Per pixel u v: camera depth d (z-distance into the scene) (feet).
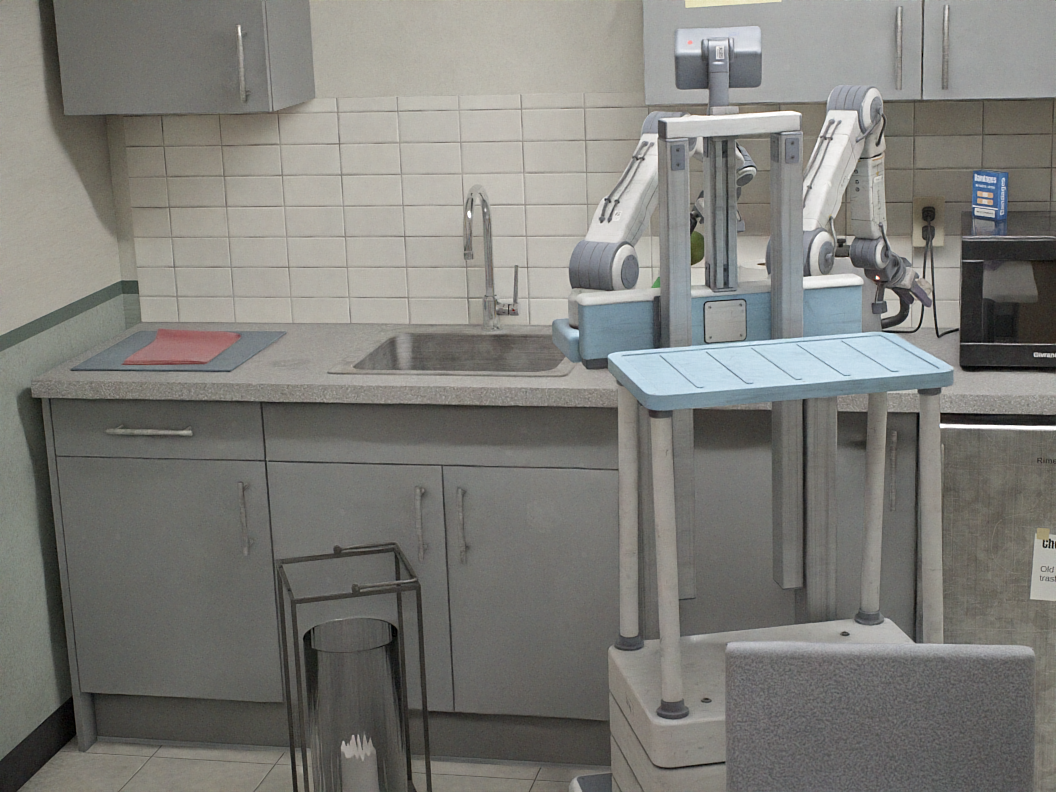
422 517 13.530
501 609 13.579
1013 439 12.353
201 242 15.380
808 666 9.103
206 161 15.195
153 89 14.015
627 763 10.589
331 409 13.469
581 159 14.539
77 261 14.856
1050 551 12.486
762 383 9.622
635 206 11.258
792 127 10.551
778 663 9.123
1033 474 12.383
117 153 15.372
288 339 14.785
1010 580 12.595
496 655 13.679
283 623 13.304
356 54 14.739
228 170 15.174
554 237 14.740
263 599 13.968
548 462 13.220
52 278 14.444
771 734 9.169
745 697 9.167
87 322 15.048
